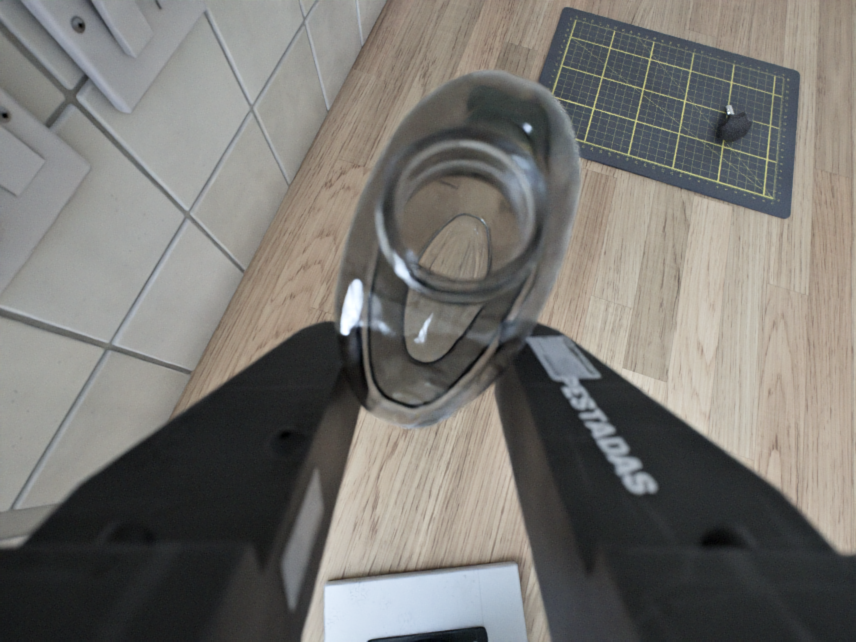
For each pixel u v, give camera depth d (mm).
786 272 409
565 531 57
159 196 257
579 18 505
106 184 220
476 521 329
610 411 77
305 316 376
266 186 372
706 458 66
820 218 430
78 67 188
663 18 514
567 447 68
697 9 521
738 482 62
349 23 427
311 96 400
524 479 82
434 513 329
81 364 241
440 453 344
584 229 416
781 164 447
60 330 224
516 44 491
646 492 60
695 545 53
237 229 350
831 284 407
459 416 354
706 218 425
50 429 235
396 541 322
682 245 414
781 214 427
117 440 290
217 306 357
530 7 511
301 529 63
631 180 436
